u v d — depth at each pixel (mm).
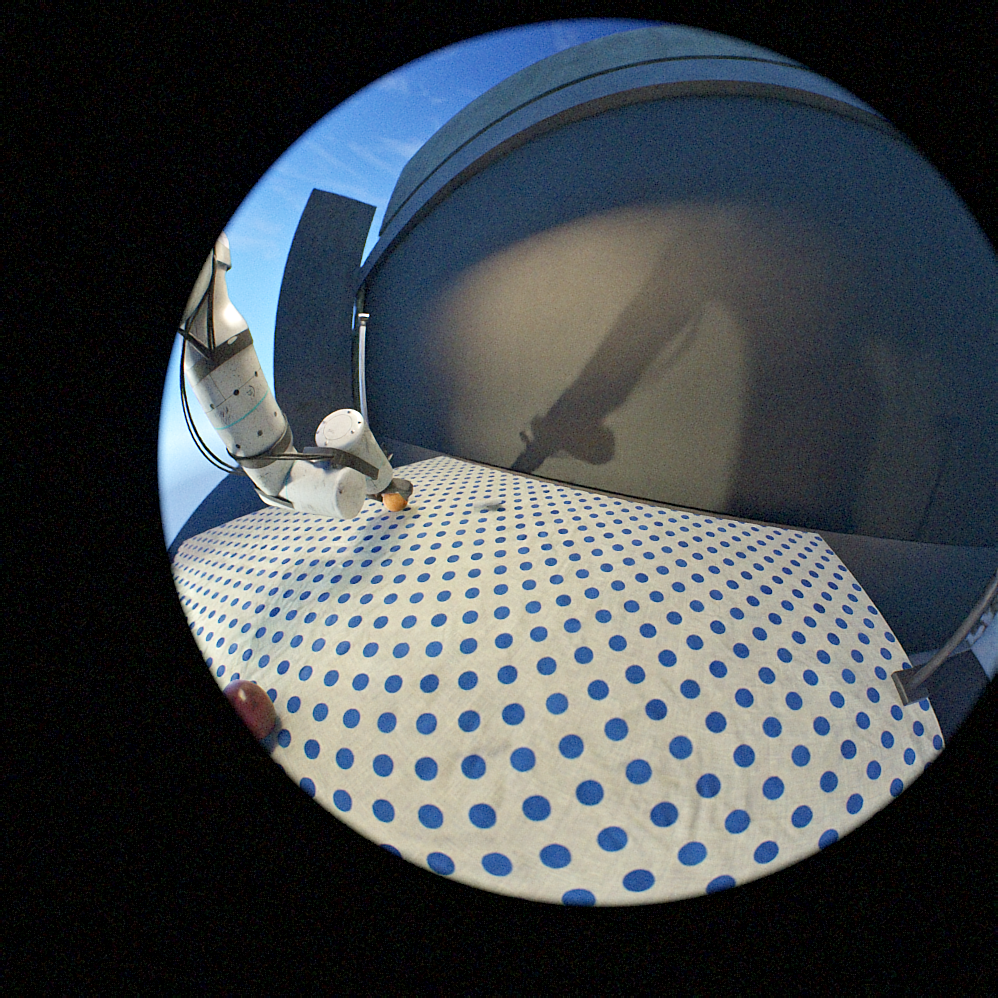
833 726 80
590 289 644
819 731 84
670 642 251
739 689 170
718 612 295
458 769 73
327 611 166
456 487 706
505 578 351
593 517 596
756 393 545
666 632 267
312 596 171
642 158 411
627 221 527
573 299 675
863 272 292
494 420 947
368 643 161
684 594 339
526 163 542
